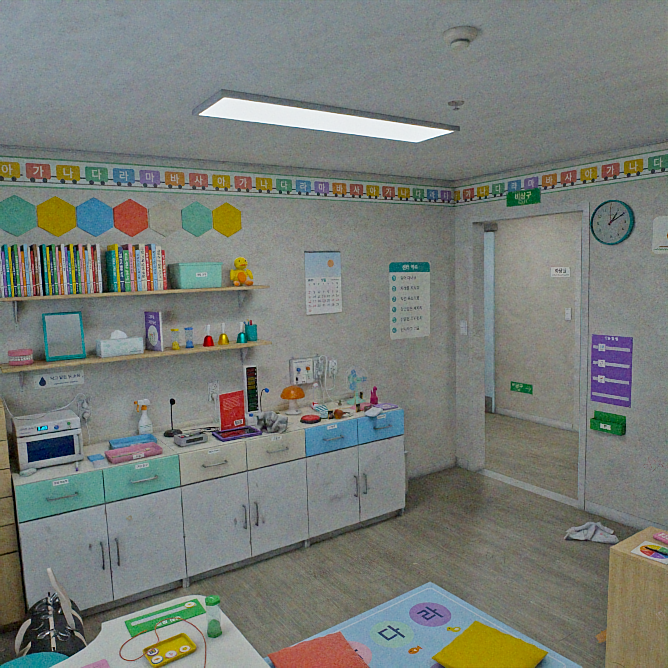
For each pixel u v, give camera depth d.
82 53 1.787
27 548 2.676
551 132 3.073
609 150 3.580
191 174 3.518
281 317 3.934
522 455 5.183
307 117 2.560
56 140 2.897
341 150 3.398
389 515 3.970
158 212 3.416
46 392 3.155
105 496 2.860
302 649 2.467
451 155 3.645
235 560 3.284
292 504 3.470
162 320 3.485
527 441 5.592
